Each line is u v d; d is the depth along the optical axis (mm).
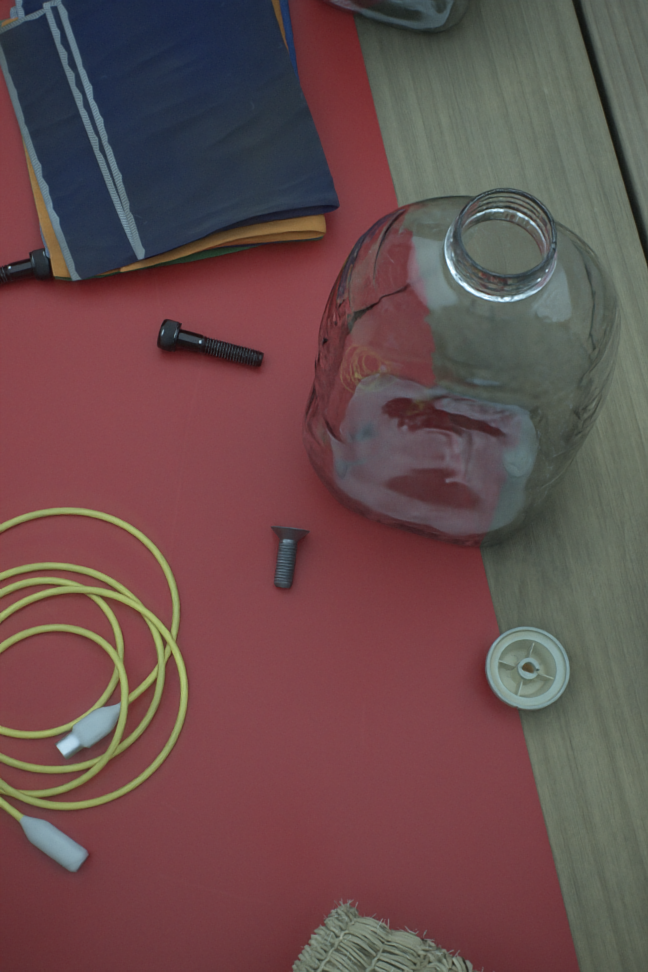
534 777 743
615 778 745
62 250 797
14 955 712
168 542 770
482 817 736
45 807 727
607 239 826
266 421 790
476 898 726
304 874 726
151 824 731
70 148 818
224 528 773
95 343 799
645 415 798
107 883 722
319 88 845
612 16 865
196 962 714
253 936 718
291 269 814
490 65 853
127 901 720
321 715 748
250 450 785
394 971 647
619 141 846
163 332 784
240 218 789
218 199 804
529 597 769
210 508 776
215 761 740
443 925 722
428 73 851
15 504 773
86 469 779
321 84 846
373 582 767
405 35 857
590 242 825
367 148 836
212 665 753
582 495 785
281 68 820
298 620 761
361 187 829
